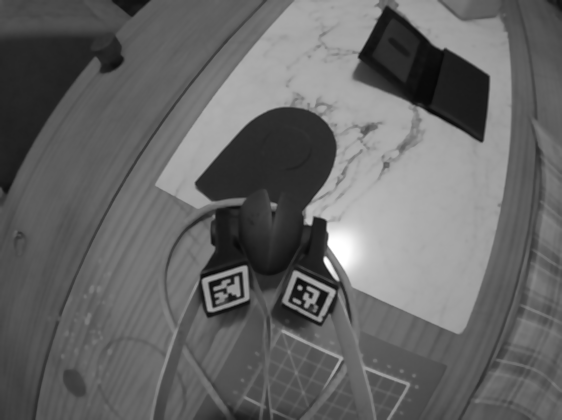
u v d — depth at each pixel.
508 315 0.165
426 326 0.169
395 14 0.218
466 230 0.183
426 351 0.164
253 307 0.179
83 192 0.208
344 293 0.179
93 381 0.166
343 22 0.241
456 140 0.202
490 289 0.171
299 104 0.215
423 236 0.184
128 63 0.244
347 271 0.181
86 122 0.227
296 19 0.244
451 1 0.240
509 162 0.197
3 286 0.188
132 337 0.176
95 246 0.195
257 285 0.113
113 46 0.219
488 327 0.164
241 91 0.221
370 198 0.193
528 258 0.174
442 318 0.168
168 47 0.245
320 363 0.164
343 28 0.238
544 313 0.158
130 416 0.158
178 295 0.183
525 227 0.181
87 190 0.208
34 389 0.160
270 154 0.198
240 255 0.113
